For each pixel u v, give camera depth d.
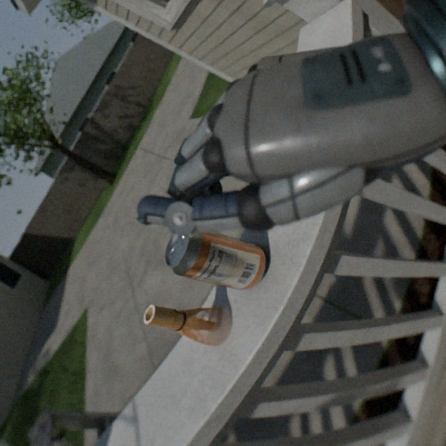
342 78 0.072
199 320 0.176
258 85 0.101
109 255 3.123
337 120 0.064
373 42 0.074
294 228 0.208
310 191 0.062
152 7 2.042
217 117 0.108
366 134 0.055
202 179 0.098
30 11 2.651
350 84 0.068
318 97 0.073
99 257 3.468
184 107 4.472
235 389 0.084
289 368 0.318
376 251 0.452
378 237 0.486
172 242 0.244
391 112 0.052
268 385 0.300
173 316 0.175
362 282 0.407
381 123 0.053
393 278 0.319
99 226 5.016
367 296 0.348
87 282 3.048
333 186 0.059
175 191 0.115
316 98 0.074
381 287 0.331
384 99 0.056
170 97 6.243
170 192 0.118
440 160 0.275
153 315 0.173
